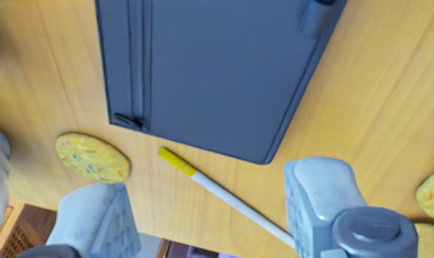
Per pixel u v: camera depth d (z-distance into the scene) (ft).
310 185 0.280
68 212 0.287
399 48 0.800
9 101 1.255
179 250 4.813
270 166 1.210
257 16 0.738
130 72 0.937
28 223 4.752
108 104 1.052
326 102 0.957
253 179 1.286
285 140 1.100
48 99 1.200
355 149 1.064
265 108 0.925
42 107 1.239
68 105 1.201
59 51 1.028
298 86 0.853
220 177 1.321
